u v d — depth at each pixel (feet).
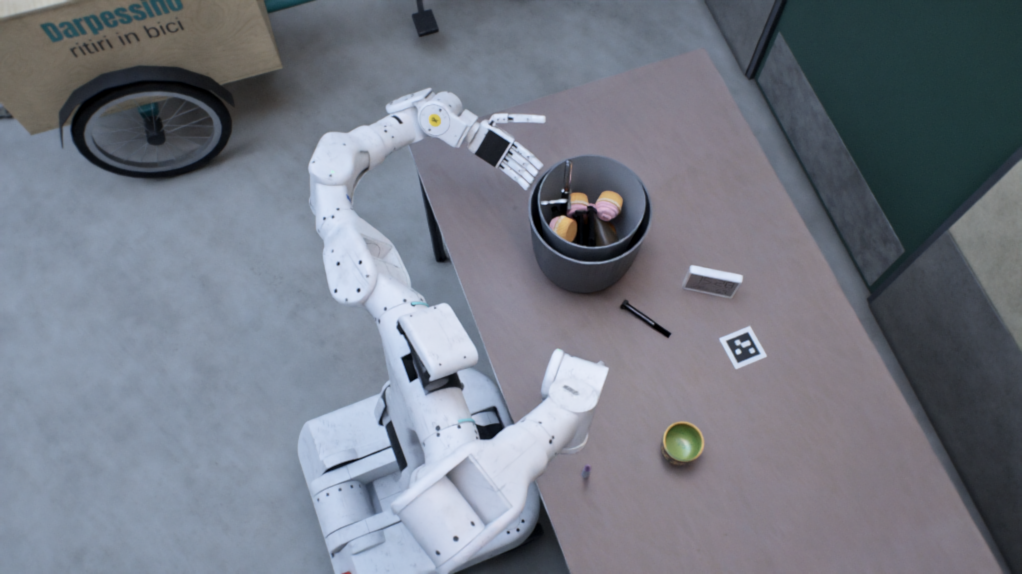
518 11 10.856
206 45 8.675
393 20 10.817
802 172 9.904
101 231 9.683
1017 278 6.919
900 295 8.584
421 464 5.751
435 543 3.674
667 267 6.907
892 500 6.173
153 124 9.132
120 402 8.901
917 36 7.301
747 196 7.155
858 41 8.129
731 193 7.167
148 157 10.059
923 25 7.187
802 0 8.848
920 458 6.289
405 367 5.395
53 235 9.668
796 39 9.185
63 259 9.550
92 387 8.967
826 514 6.138
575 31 10.725
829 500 6.177
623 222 6.619
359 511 7.287
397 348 4.971
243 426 8.790
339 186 5.591
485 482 3.748
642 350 6.634
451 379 4.907
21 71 8.215
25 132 10.210
